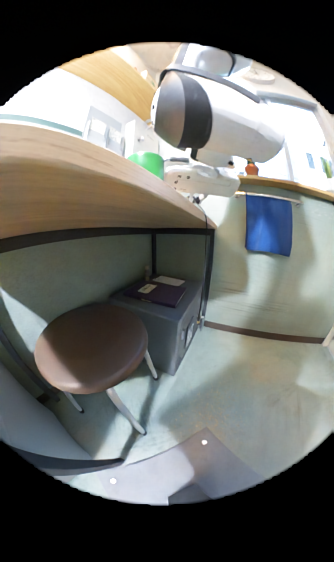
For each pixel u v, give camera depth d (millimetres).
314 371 293
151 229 825
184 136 87
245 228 615
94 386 149
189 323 553
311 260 445
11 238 200
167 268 927
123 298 563
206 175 229
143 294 570
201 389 445
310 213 382
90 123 272
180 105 53
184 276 880
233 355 616
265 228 522
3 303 205
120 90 222
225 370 528
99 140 336
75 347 212
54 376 139
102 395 394
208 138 88
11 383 118
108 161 60
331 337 362
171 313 459
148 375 534
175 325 424
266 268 609
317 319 458
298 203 394
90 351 211
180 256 855
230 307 776
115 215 223
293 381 320
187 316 509
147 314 473
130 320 329
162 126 82
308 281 476
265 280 627
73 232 386
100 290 585
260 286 650
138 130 451
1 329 172
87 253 495
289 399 243
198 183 260
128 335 272
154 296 553
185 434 245
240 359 577
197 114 60
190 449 176
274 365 466
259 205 496
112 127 378
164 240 878
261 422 208
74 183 61
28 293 288
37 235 273
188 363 604
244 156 109
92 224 339
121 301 538
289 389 291
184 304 518
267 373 436
